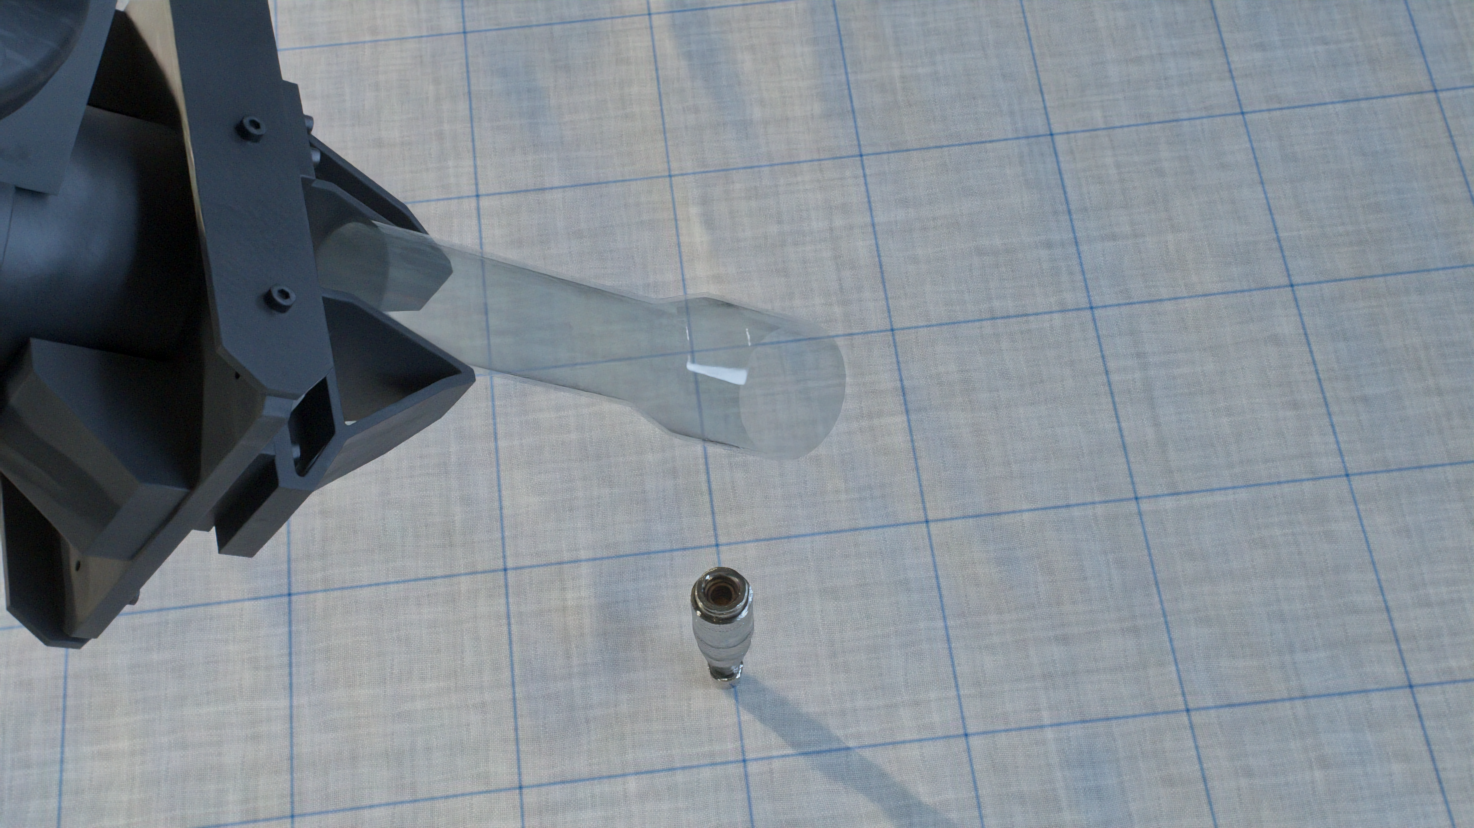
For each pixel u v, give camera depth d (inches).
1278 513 25.71
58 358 15.31
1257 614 25.08
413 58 29.20
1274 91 28.70
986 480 25.97
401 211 18.25
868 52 29.14
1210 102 28.63
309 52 29.27
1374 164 28.11
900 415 26.42
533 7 29.60
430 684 24.81
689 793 24.13
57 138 14.69
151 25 17.16
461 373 17.76
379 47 29.30
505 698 24.71
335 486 26.07
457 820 24.03
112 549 15.73
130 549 15.79
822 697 24.66
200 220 15.06
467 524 25.80
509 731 24.52
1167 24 29.27
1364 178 28.00
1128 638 24.96
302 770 24.34
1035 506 25.80
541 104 28.80
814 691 24.70
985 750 24.33
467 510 25.89
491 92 28.91
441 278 18.53
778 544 25.60
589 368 26.82
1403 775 24.13
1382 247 27.49
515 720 24.58
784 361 26.82
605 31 29.38
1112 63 28.98
